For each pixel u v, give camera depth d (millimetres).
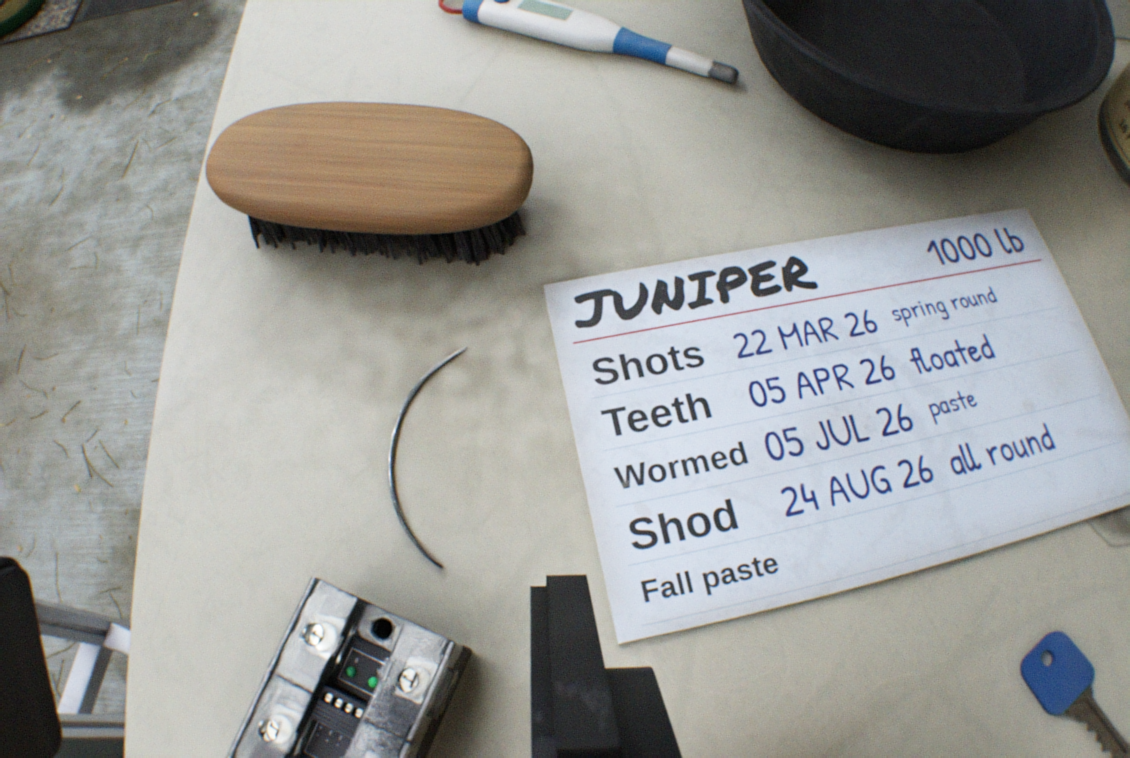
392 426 248
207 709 209
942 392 249
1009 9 317
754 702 211
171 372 257
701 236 278
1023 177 291
